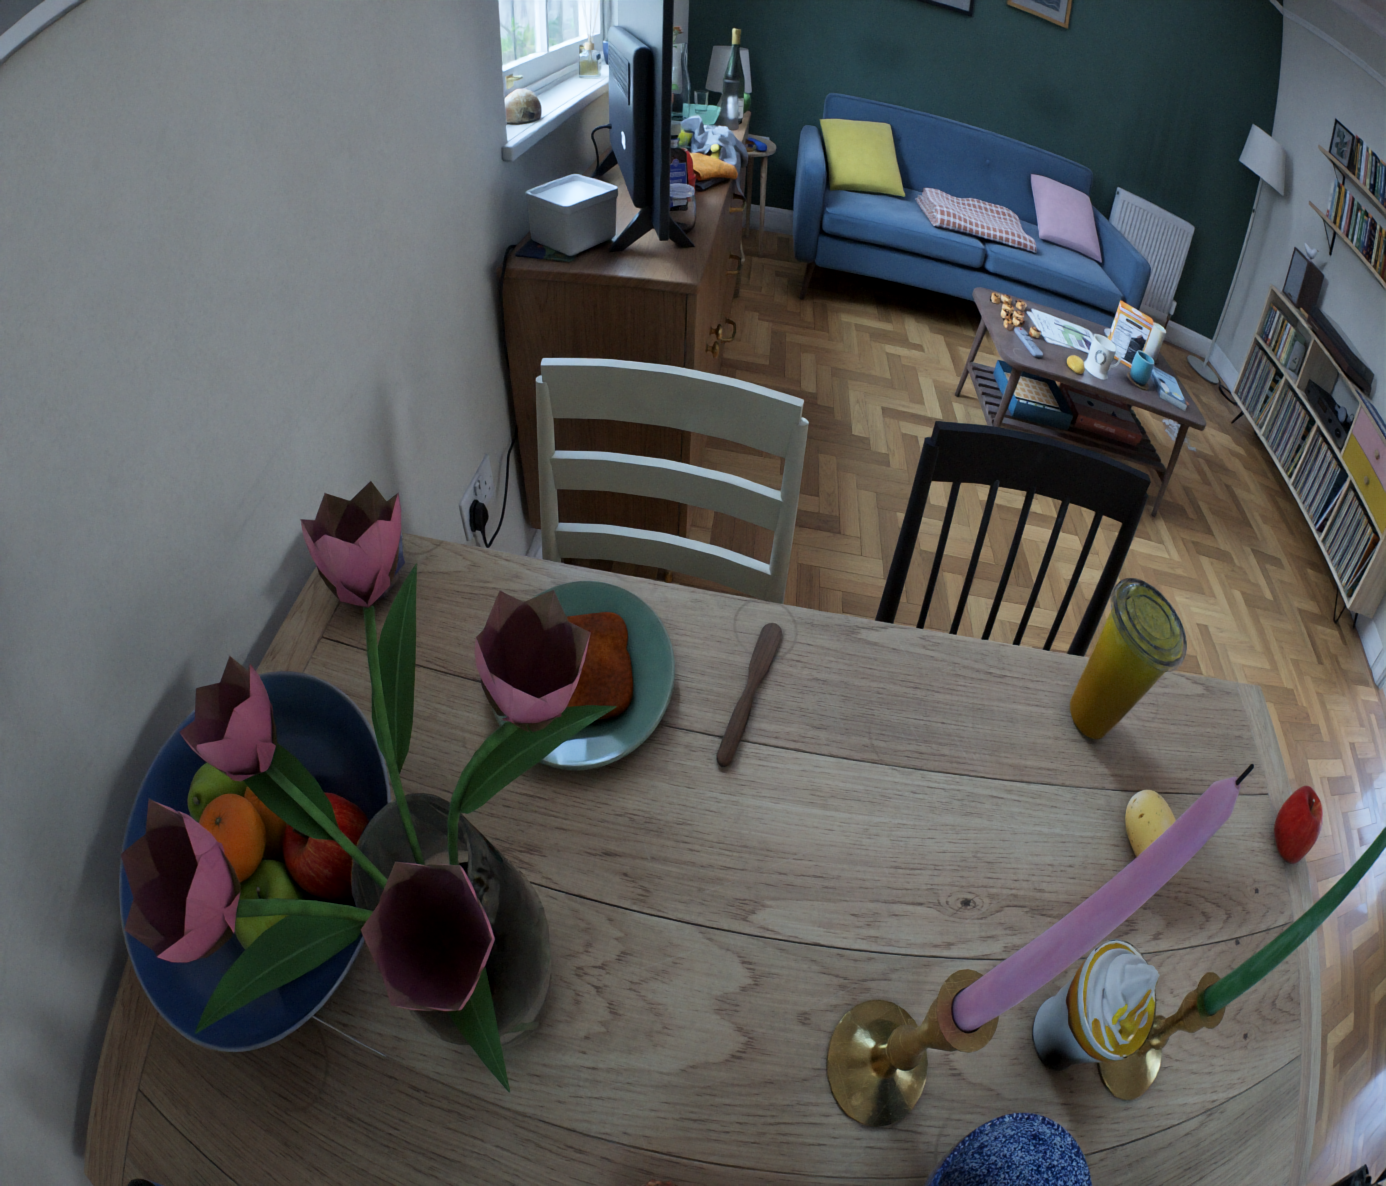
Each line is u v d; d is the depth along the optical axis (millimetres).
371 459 850
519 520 1531
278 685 505
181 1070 331
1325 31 1021
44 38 173
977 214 2663
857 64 2845
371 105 684
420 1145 348
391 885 186
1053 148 2801
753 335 2663
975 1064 390
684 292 1108
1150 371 1760
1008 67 2618
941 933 463
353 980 420
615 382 809
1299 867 430
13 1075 160
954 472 780
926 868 501
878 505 1978
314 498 725
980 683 626
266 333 588
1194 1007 294
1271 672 1528
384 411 868
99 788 388
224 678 238
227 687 239
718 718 598
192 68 379
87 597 377
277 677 503
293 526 687
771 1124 375
